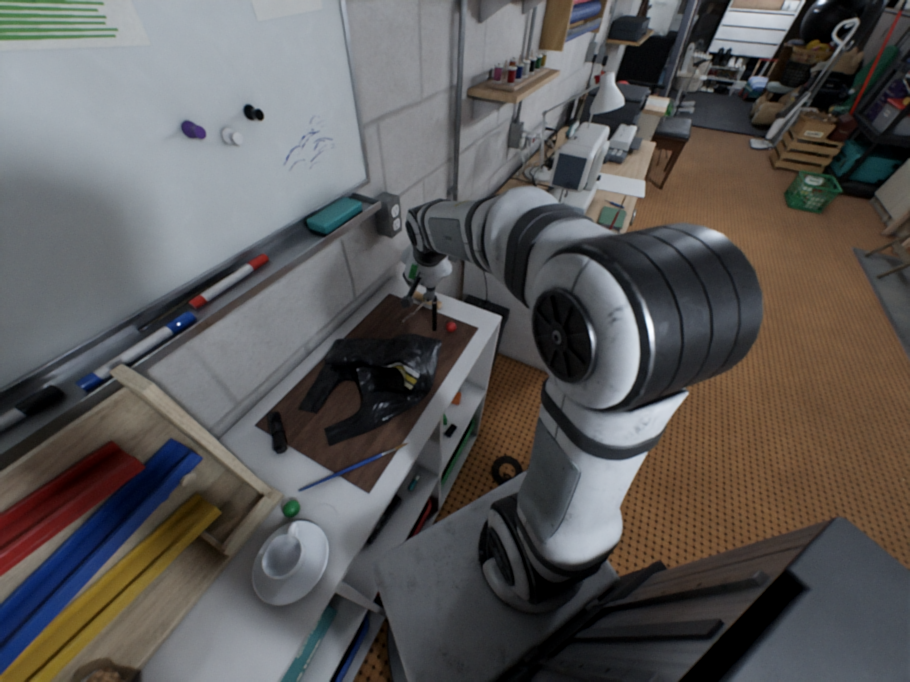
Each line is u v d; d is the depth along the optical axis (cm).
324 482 66.8
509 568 39.4
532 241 23.8
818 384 186.1
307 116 61.6
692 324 16.0
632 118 220.6
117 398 39.7
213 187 51.9
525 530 35.6
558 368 20.8
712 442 160.4
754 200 337.4
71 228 40.0
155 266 49.0
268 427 73.9
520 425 162.4
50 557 39.3
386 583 48.9
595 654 32.1
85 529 41.2
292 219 66.8
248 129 53.4
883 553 23.6
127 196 43.4
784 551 25.9
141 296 48.8
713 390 180.6
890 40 401.8
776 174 384.1
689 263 16.7
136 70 40.0
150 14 39.4
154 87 41.9
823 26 480.6
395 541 93.6
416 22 79.5
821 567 22.9
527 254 24.3
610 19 254.1
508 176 182.1
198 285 56.3
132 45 39.0
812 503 143.6
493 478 145.1
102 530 42.0
